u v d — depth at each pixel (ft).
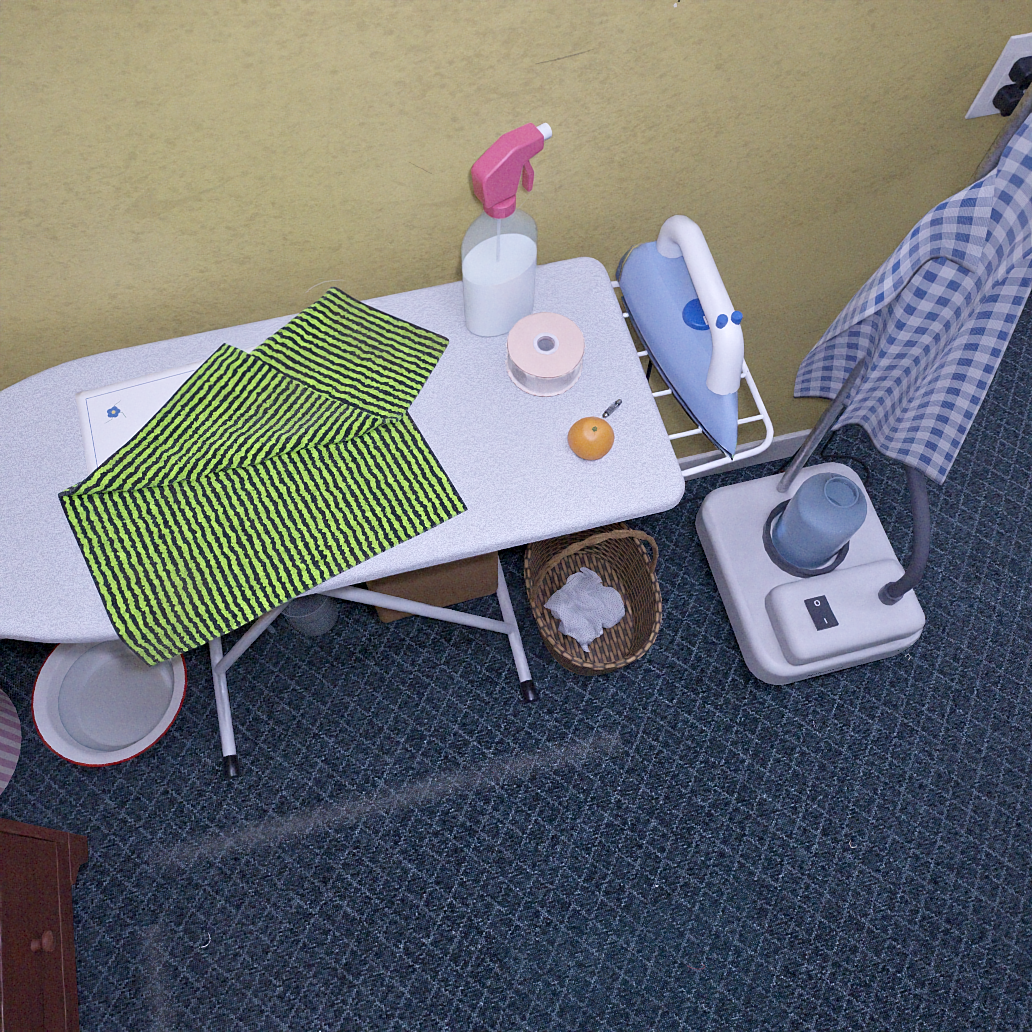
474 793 5.646
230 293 3.673
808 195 4.043
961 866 5.504
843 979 5.250
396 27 2.804
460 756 5.736
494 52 2.973
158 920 5.337
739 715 5.859
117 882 5.418
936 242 3.623
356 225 3.512
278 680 5.919
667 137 3.509
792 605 5.369
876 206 4.242
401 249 3.695
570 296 3.721
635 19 2.996
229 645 6.010
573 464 3.409
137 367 3.561
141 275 3.462
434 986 5.213
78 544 3.243
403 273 3.828
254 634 5.374
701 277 3.273
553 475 3.390
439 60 2.947
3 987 4.237
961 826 5.597
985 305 3.789
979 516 6.447
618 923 5.356
